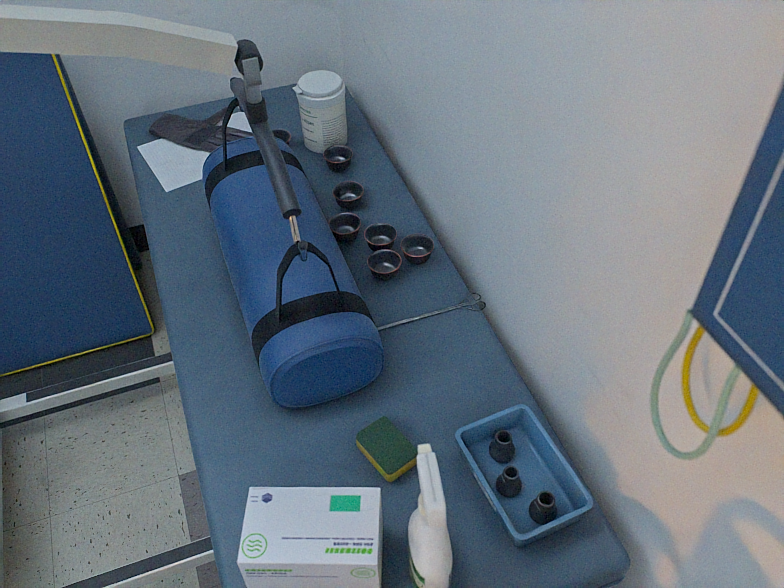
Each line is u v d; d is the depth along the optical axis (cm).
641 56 86.5
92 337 210.7
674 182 87.0
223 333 146.1
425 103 161.6
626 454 116.7
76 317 205.2
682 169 84.9
